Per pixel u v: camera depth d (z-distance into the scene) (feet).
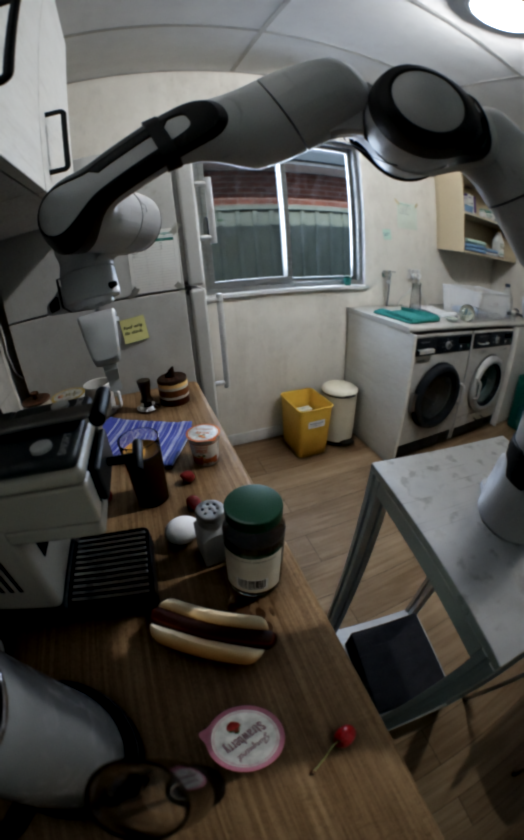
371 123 0.680
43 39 0.827
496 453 1.757
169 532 1.550
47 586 1.082
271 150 0.891
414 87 0.443
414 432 6.210
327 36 2.280
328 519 5.306
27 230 2.301
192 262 2.990
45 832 0.353
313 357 7.030
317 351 6.981
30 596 1.077
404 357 5.267
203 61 3.298
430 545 1.292
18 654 1.052
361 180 5.262
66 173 1.894
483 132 0.486
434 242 6.231
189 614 1.140
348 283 6.287
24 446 0.900
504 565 1.058
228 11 1.868
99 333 1.310
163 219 2.724
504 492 1.206
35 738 0.404
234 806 0.530
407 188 5.453
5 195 1.162
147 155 0.834
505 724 1.571
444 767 1.485
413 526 1.446
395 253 6.209
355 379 6.997
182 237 2.880
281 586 1.336
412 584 3.872
